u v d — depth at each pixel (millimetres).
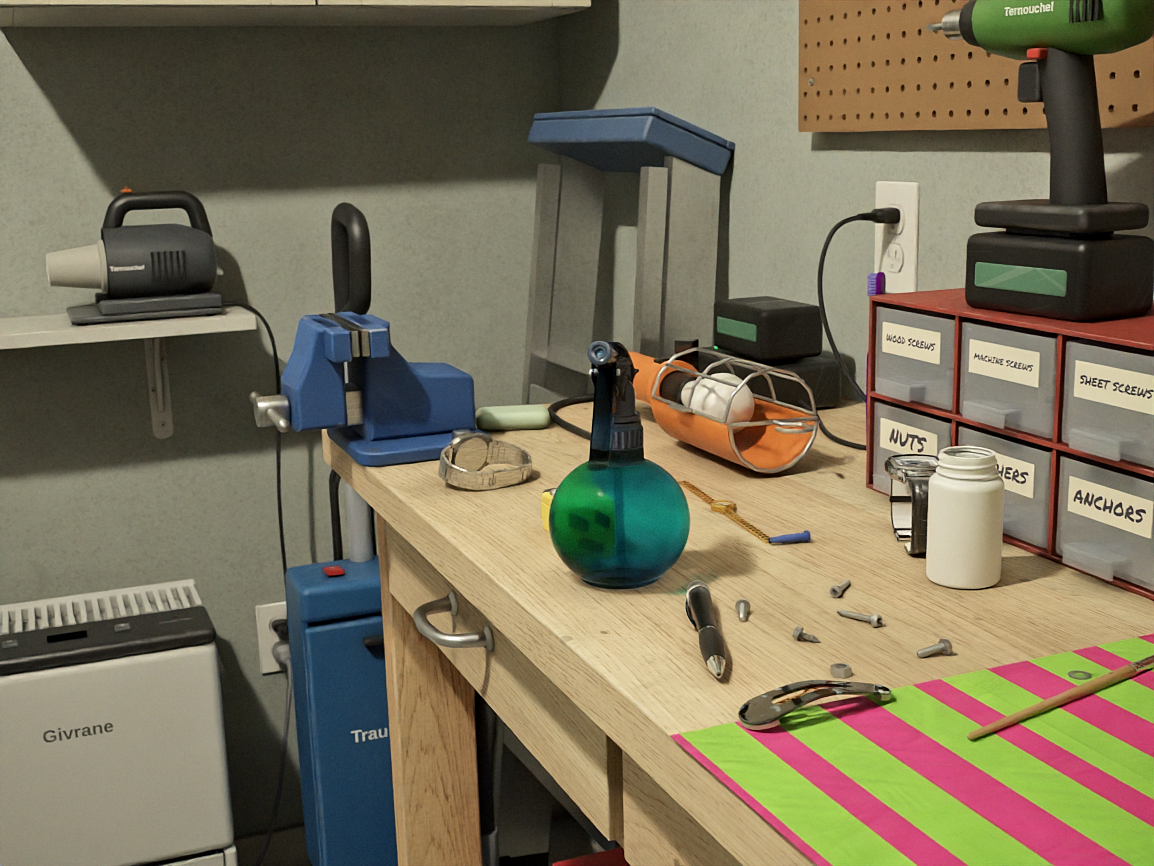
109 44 1925
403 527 1148
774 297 1509
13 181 1912
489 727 1949
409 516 1125
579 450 1296
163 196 1887
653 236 1670
